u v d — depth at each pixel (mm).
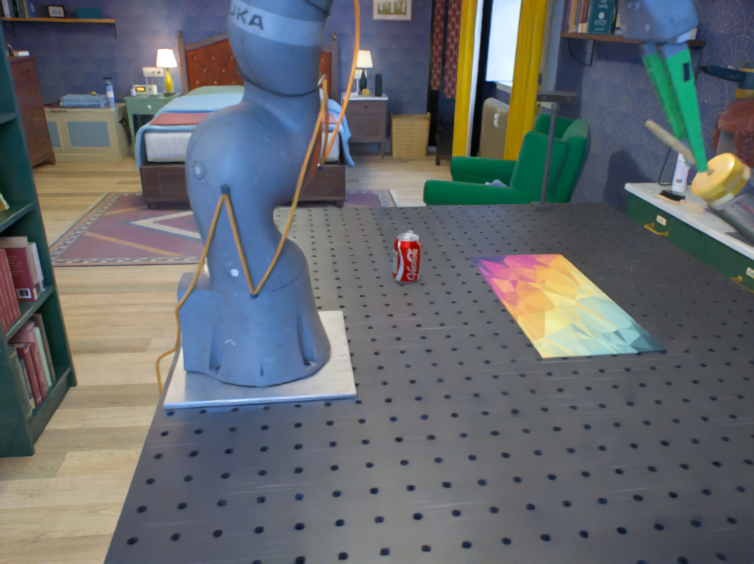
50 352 2328
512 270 1530
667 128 2775
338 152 4547
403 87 6426
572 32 3315
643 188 2246
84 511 1807
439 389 1041
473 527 761
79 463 1998
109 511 1809
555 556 723
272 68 850
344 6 6052
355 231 1792
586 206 2077
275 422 949
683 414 989
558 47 3961
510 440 919
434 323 1265
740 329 1266
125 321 2914
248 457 873
